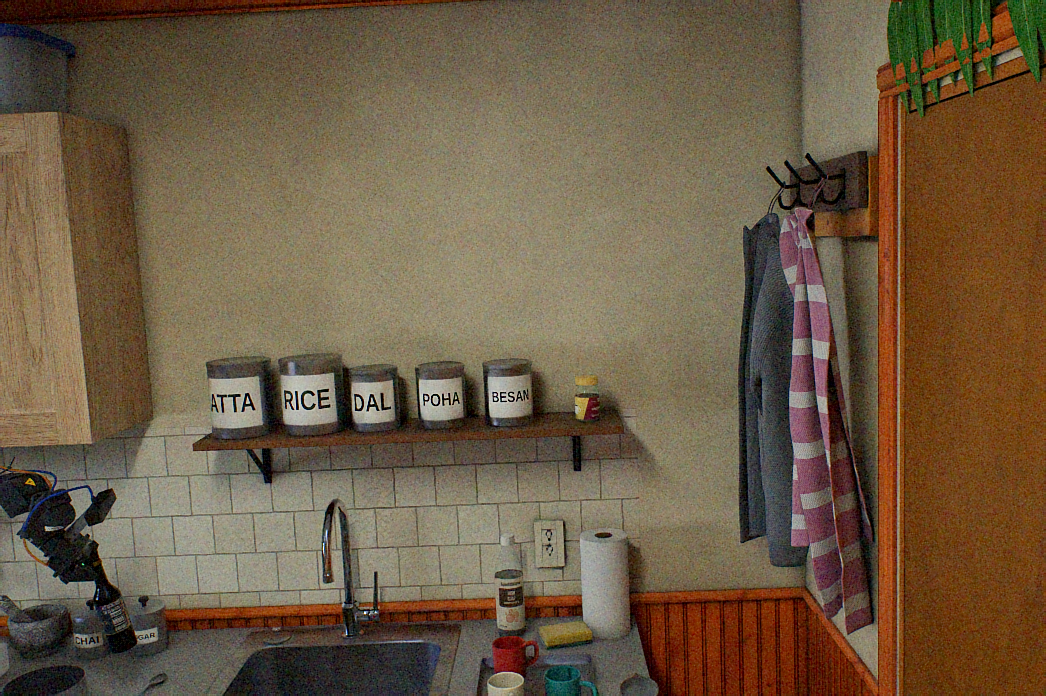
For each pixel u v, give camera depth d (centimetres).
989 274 127.6
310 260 221.4
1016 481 122.6
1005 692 128.2
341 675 220.3
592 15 213.3
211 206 220.4
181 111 217.8
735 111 215.2
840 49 185.7
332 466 227.3
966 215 133.8
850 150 182.3
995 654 130.7
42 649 219.8
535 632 221.8
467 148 217.5
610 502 227.0
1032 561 119.4
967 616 139.1
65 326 192.8
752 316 207.5
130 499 229.4
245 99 217.2
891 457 164.9
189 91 217.2
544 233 219.5
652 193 217.9
